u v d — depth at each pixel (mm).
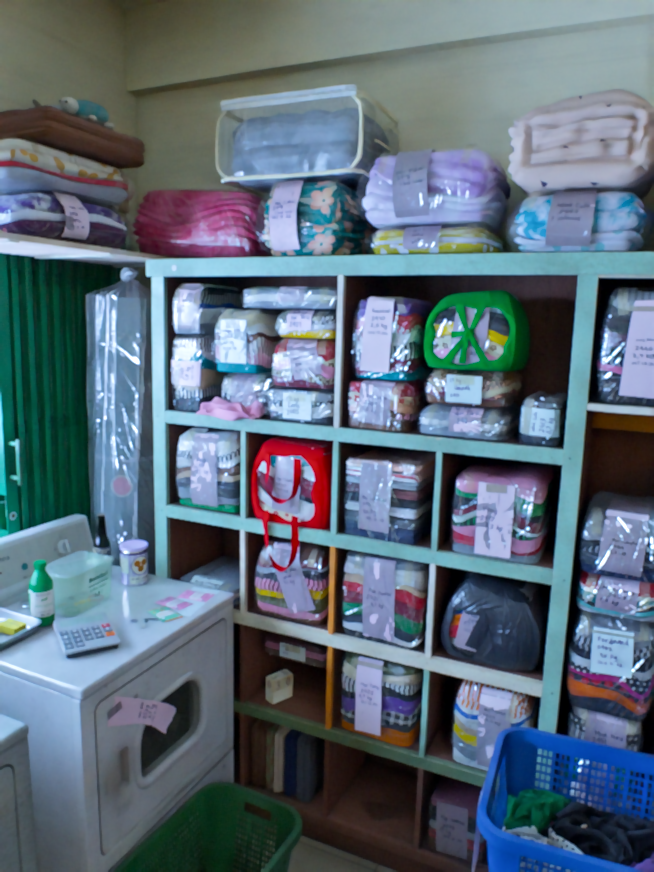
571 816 1704
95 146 2027
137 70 2570
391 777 2505
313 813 2307
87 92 2426
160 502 2401
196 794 2092
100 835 1738
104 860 1754
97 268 2625
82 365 2580
